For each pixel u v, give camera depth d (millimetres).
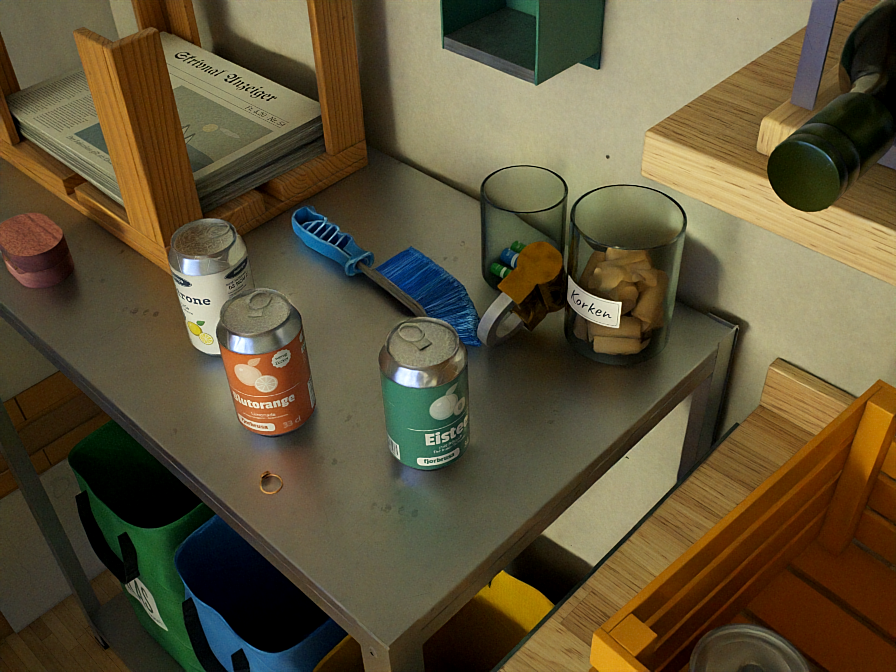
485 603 1352
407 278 931
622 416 807
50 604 1814
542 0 757
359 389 839
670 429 1046
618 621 552
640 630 547
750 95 533
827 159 381
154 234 943
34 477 1492
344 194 1066
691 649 688
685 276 918
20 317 925
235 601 1484
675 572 576
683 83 808
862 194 459
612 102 873
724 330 883
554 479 759
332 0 962
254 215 1013
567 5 784
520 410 815
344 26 990
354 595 686
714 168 488
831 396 845
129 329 907
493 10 885
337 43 993
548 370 850
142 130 865
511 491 751
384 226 1019
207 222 839
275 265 974
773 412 901
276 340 732
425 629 683
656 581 571
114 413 850
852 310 804
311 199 1061
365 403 827
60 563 1586
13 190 1093
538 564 1407
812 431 878
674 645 653
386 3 1020
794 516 704
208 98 1091
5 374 1621
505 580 1281
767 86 540
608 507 1206
